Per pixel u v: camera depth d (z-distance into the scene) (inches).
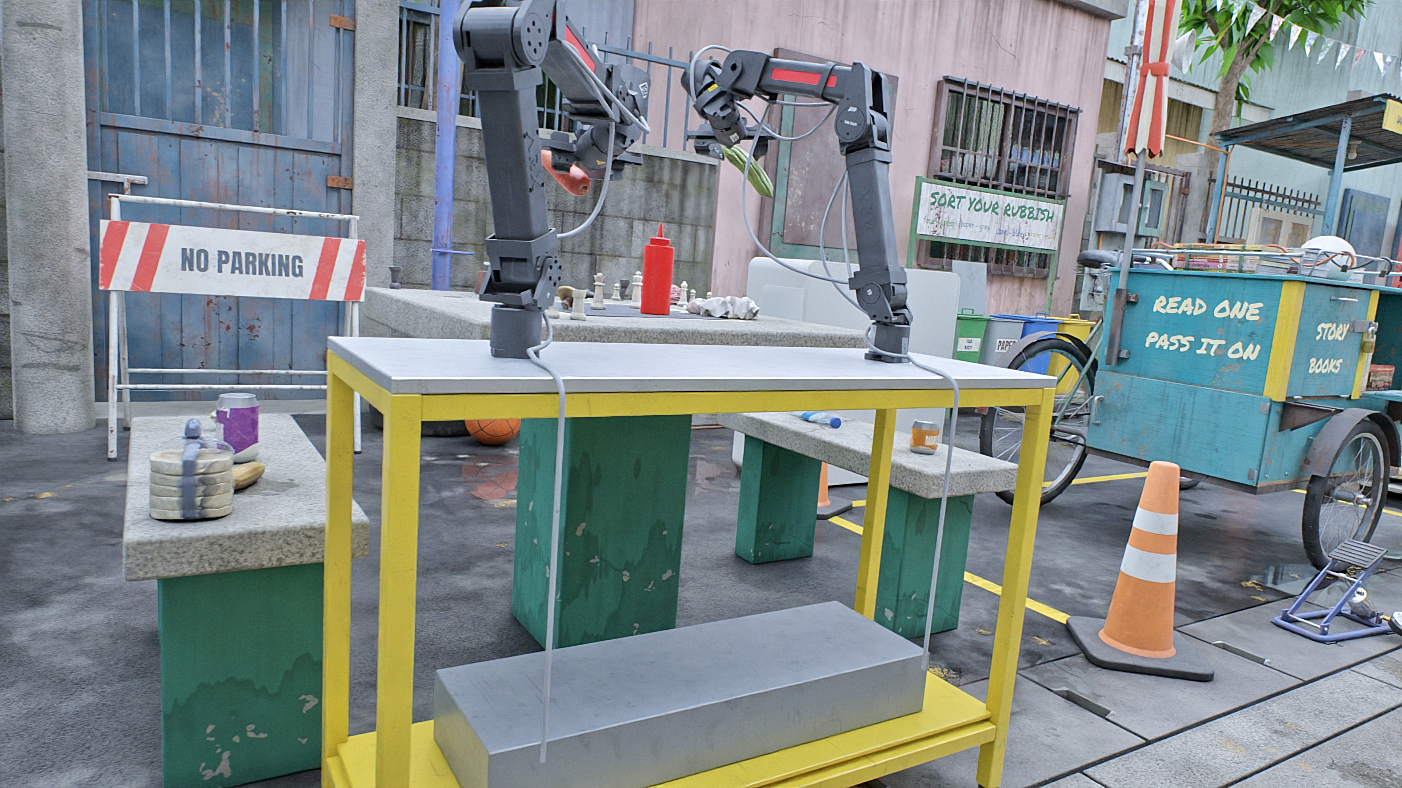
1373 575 113.36
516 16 36.59
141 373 149.37
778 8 200.47
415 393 33.22
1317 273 116.02
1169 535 79.44
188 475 46.54
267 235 132.04
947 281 142.68
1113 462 177.04
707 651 52.60
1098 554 113.07
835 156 212.61
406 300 66.51
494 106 38.35
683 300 88.20
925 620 82.08
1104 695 73.19
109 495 105.35
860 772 49.87
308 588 52.38
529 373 36.60
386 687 34.52
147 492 51.72
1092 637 83.15
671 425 72.65
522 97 38.33
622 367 41.09
